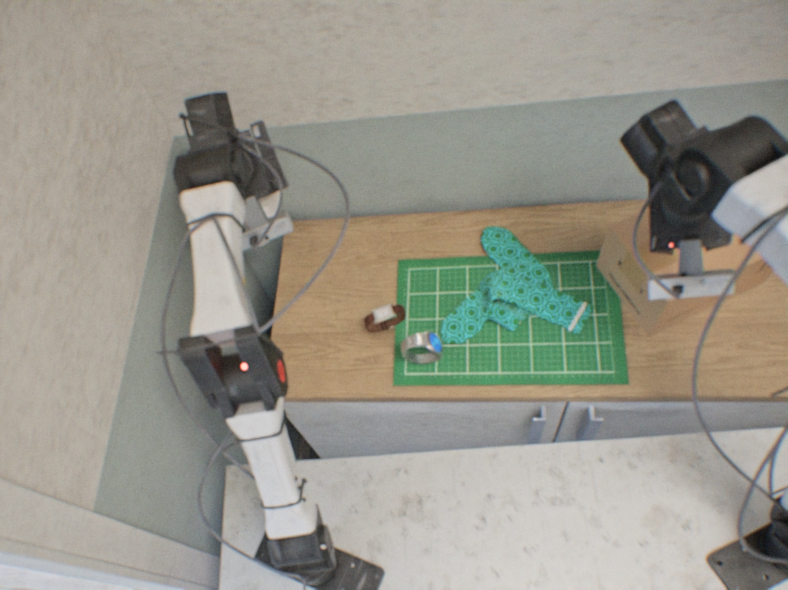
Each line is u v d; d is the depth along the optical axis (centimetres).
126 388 90.6
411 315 109.4
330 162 108.7
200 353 69.6
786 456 92.0
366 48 87.3
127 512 90.7
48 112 74.5
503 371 102.4
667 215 73.1
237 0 82.0
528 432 120.2
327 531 89.4
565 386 99.7
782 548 80.3
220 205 73.6
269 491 82.1
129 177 92.0
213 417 120.7
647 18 80.3
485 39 84.7
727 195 59.4
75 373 79.2
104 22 86.0
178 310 106.8
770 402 98.4
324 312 113.3
